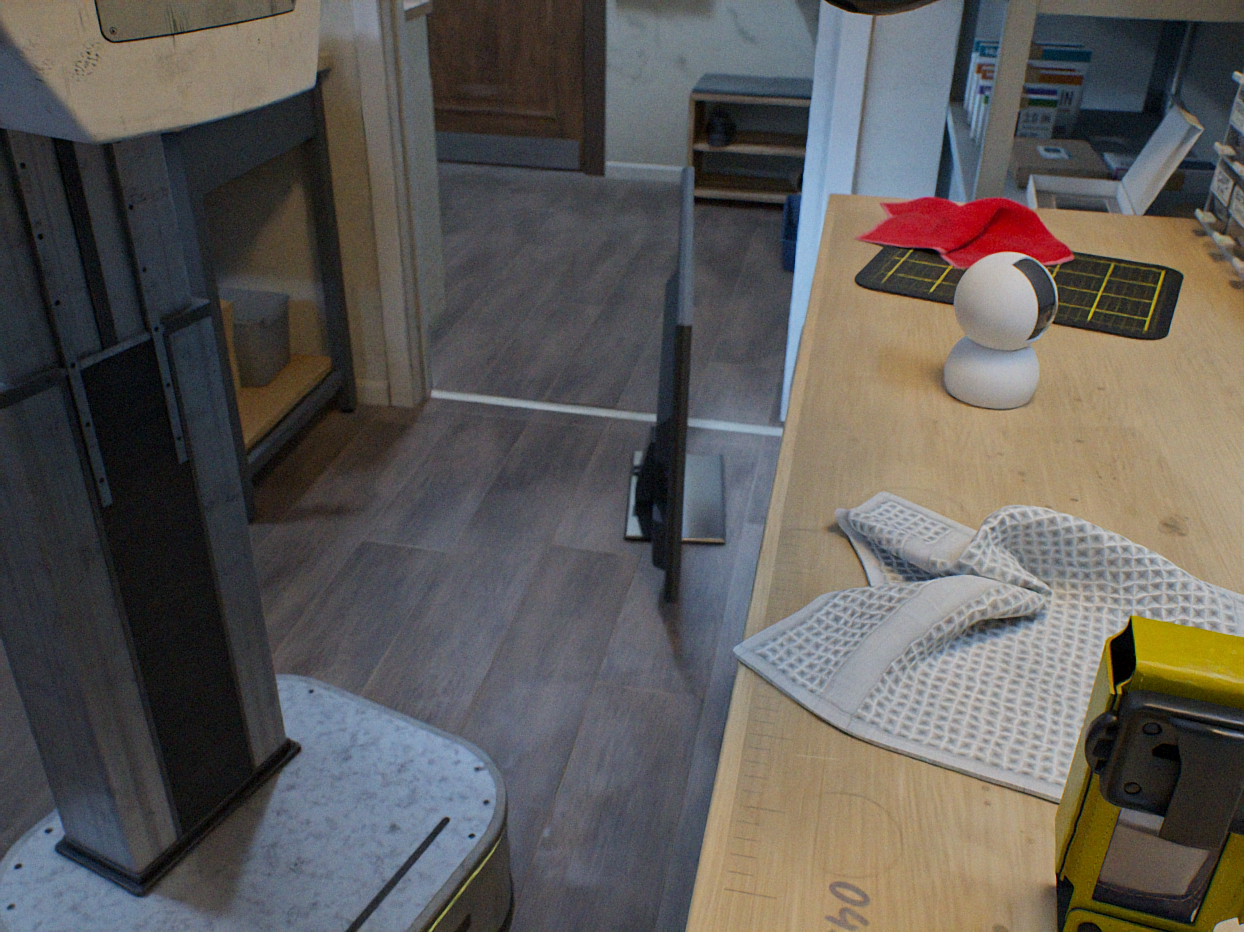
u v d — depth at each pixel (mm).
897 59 2232
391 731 1486
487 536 2363
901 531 705
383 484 2541
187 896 1255
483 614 2131
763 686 613
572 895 1578
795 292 2645
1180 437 870
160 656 1203
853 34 2214
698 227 4175
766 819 531
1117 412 905
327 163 2538
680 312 1833
